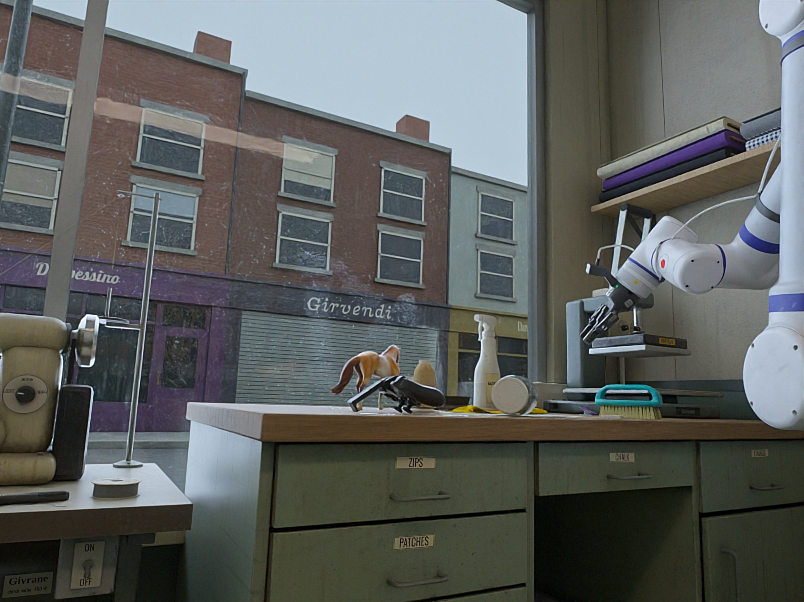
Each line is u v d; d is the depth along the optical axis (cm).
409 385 98.1
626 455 114.7
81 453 100.6
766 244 119.5
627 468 114.4
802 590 137.2
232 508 91.0
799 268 85.2
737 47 183.3
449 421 92.7
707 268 121.2
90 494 88.2
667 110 204.4
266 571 80.0
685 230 134.0
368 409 128.0
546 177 210.2
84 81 138.2
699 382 182.3
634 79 219.2
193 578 112.0
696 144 172.1
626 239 214.4
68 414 100.2
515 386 108.9
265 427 78.1
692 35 198.5
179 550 132.2
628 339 159.5
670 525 128.2
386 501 87.9
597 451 111.0
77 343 104.6
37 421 98.3
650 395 155.6
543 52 218.9
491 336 170.4
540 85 215.7
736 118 181.1
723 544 124.7
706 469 126.6
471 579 93.5
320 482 83.1
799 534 139.5
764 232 118.4
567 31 222.0
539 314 200.7
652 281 138.0
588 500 149.4
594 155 220.4
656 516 131.5
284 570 79.0
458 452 95.4
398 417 88.3
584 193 214.8
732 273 125.0
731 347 174.6
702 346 183.0
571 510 154.1
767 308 166.4
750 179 170.4
